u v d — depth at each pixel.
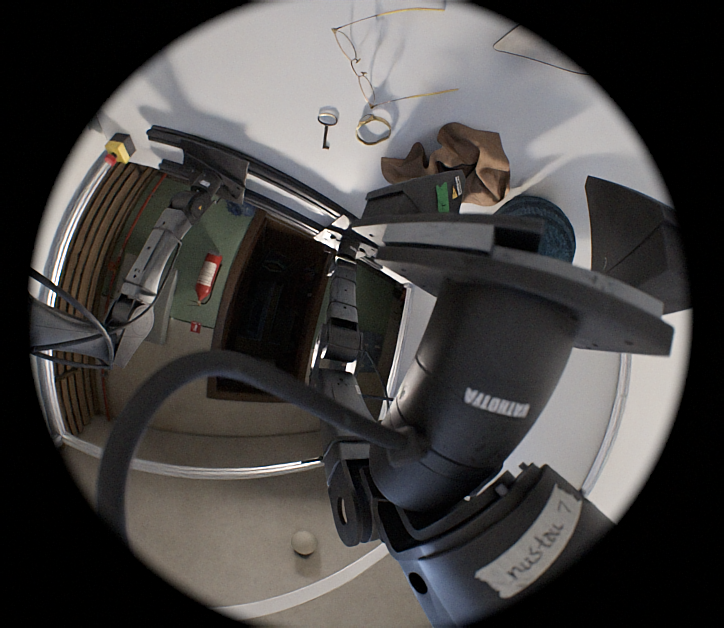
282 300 8.522
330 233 0.472
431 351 0.053
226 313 1.276
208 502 0.413
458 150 0.165
